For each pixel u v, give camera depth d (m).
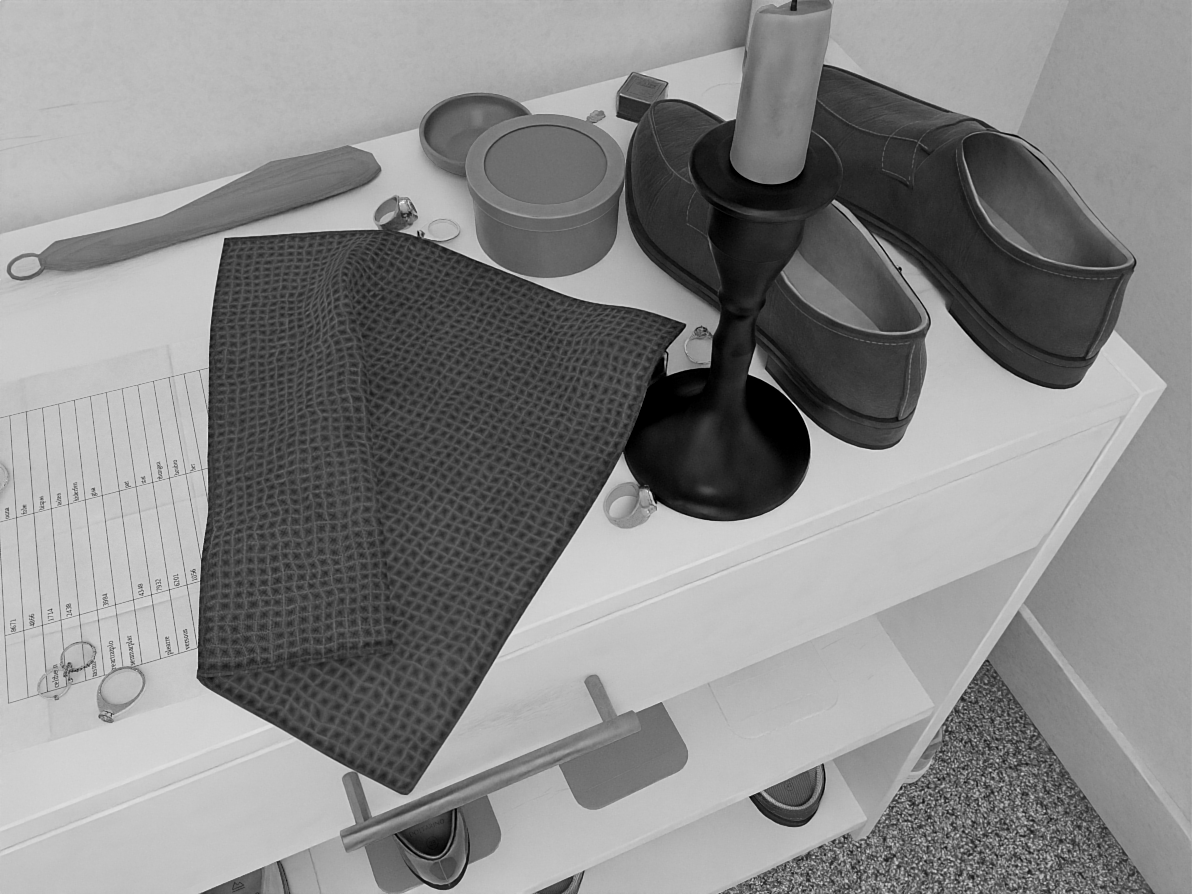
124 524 0.537
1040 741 1.260
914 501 0.582
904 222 0.644
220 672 0.481
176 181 0.695
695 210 0.602
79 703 0.482
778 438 0.559
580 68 0.757
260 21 0.640
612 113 0.734
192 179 0.698
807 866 1.173
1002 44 0.914
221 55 0.645
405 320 0.616
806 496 0.554
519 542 0.532
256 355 0.599
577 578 0.524
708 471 0.545
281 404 0.572
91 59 0.616
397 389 0.586
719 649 0.624
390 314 0.618
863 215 0.664
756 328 0.592
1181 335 0.910
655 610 0.550
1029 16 0.902
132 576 0.520
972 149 0.663
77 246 0.641
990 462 0.584
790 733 0.907
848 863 1.175
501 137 0.641
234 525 0.525
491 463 0.559
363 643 0.492
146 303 0.624
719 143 0.435
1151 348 0.944
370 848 0.842
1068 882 1.168
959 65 0.912
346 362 0.577
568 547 0.534
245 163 0.705
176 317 0.618
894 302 0.567
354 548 0.519
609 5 0.729
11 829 0.453
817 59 0.383
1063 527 0.707
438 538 0.532
